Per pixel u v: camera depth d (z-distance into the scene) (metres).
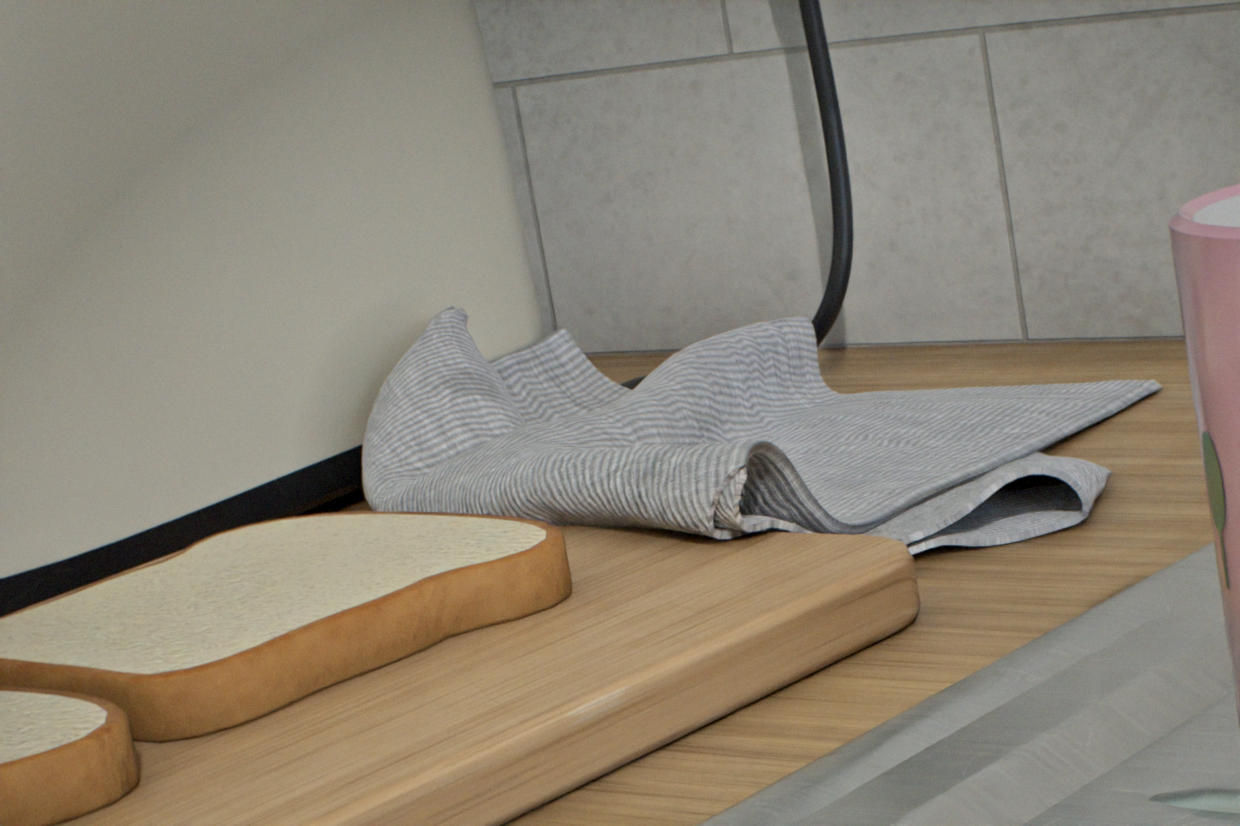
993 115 0.871
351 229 0.793
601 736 0.518
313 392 0.784
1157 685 0.518
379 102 0.800
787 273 0.942
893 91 0.890
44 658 0.560
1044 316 0.886
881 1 0.881
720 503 0.608
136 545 0.735
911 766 0.491
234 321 0.758
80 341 0.715
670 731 0.532
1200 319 0.413
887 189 0.905
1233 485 0.417
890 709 0.534
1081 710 0.506
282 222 0.771
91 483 0.722
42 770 0.489
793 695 0.553
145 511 0.736
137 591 0.606
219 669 0.531
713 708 0.540
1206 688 0.522
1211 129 0.826
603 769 0.519
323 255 0.785
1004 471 0.644
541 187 0.995
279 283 0.771
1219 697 0.522
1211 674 0.527
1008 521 0.655
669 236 0.968
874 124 0.899
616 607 0.576
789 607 0.556
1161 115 0.834
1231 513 0.421
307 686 0.547
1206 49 0.817
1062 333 0.884
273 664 0.539
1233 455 0.415
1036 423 0.742
